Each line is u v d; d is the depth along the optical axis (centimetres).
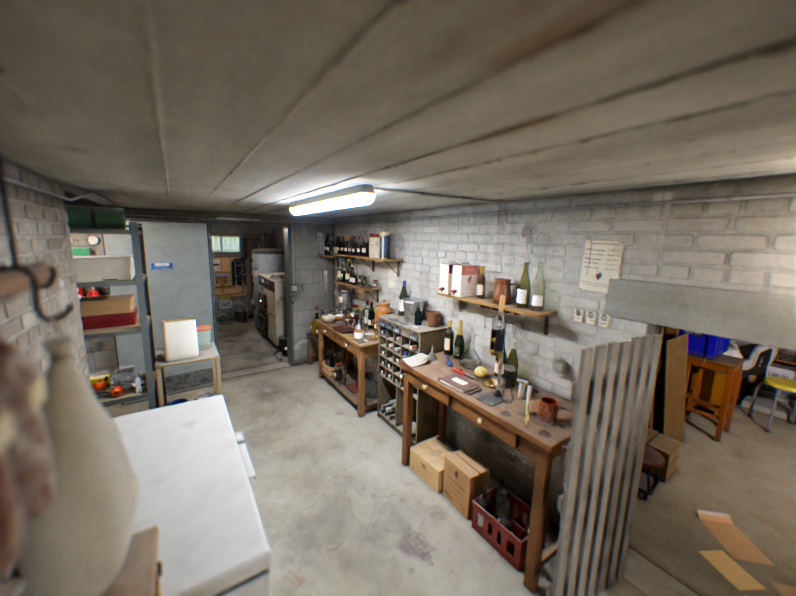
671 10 38.9
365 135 87.9
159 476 138.8
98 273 215.6
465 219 266.4
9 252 124.2
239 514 120.6
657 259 162.3
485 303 229.2
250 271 731.2
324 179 158.2
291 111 71.2
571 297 199.1
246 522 117.3
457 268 249.4
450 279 259.7
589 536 158.6
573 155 104.0
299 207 248.6
